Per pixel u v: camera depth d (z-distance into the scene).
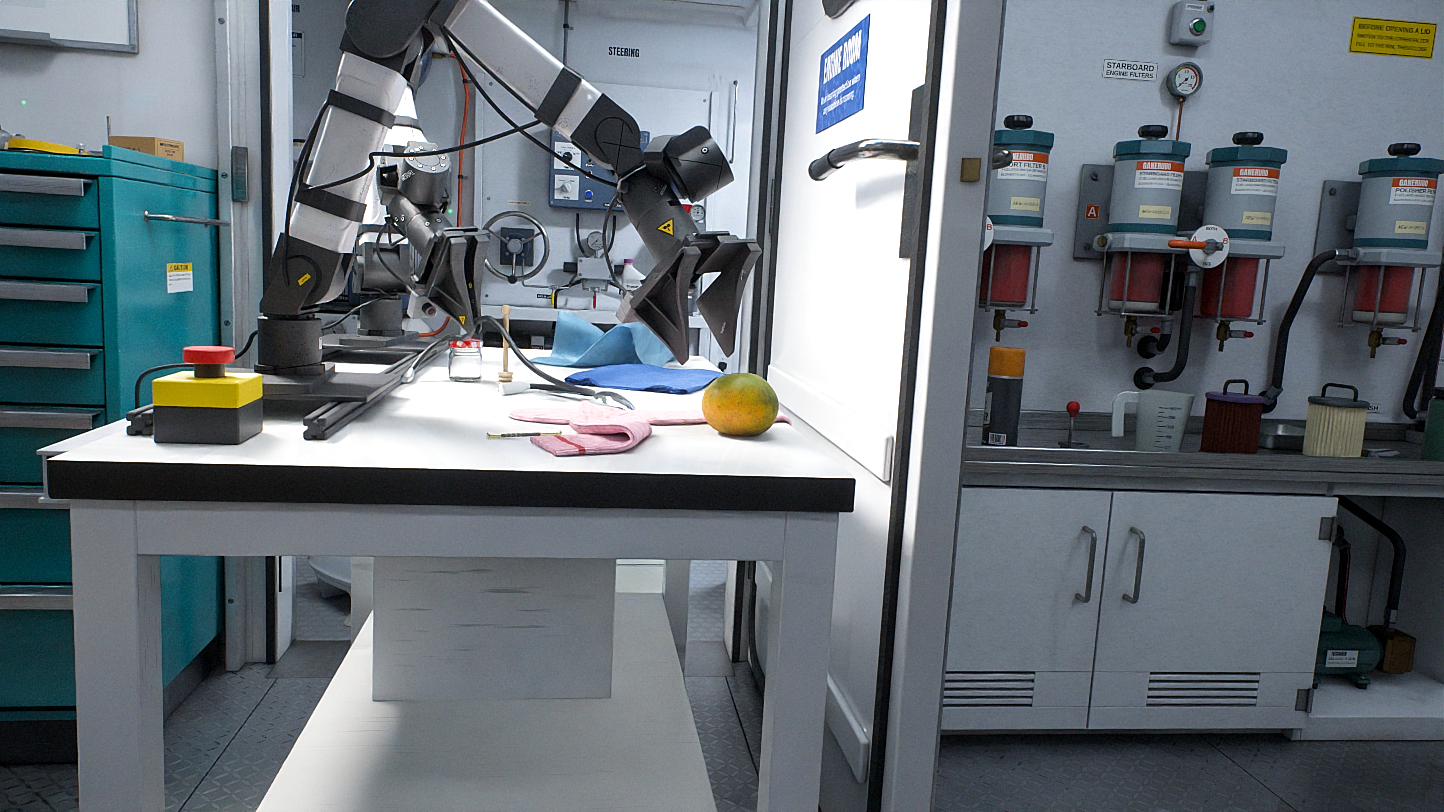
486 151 4.341
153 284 1.668
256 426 0.910
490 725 1.377
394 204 1.322
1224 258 2.054
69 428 1.565
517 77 1.043
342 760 1.264
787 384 1.838
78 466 0.777
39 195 1.512
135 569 0.804
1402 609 2.335
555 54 4.338
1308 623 1.956
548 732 1.366
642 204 1.070
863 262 1.406
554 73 1.046
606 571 1.451
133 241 1.590
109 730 0.819
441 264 1.277
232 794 1.608
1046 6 2.112
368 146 1.037
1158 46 2.156
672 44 4.395
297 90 4.228
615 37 4.360
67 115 1.916
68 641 1.612
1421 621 2.283
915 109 1.188
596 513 0.849
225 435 0.861
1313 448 2.000
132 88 1.923
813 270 1.714
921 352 1.151
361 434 0.943
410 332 1.658
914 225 1.161
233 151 1.907
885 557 1.259
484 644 1.441
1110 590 1.892
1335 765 1.917
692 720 1.424
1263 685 1.963
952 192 1.104
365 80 1.020
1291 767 1.898
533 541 0.845
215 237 1.936
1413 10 2.217
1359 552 2.412
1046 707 1.910
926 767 1.202
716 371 1.533
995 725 1.902
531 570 1.435
